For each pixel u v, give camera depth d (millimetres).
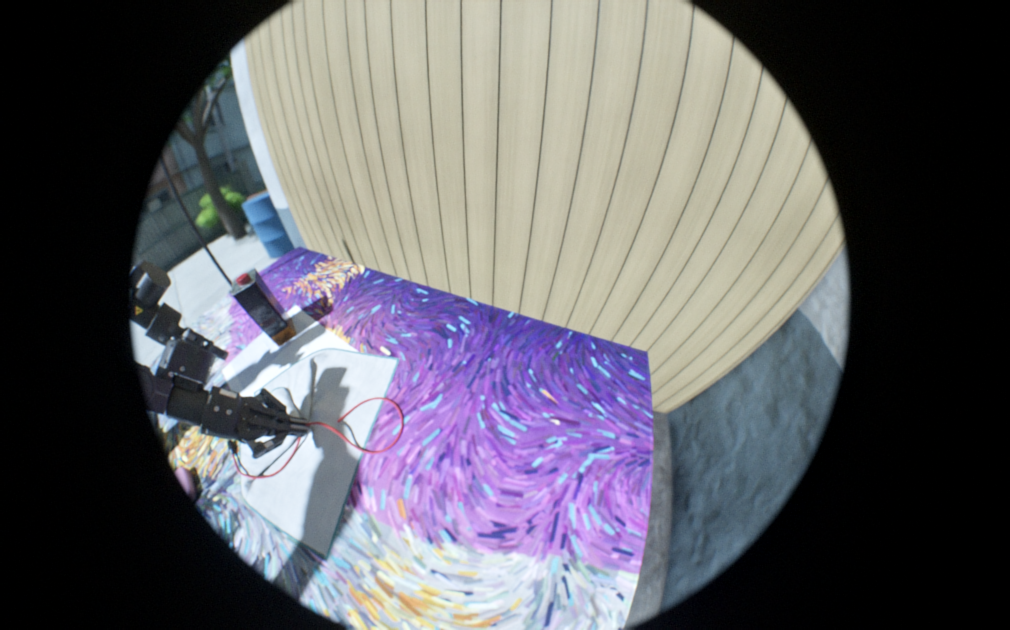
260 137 666
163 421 190
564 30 261
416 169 600
